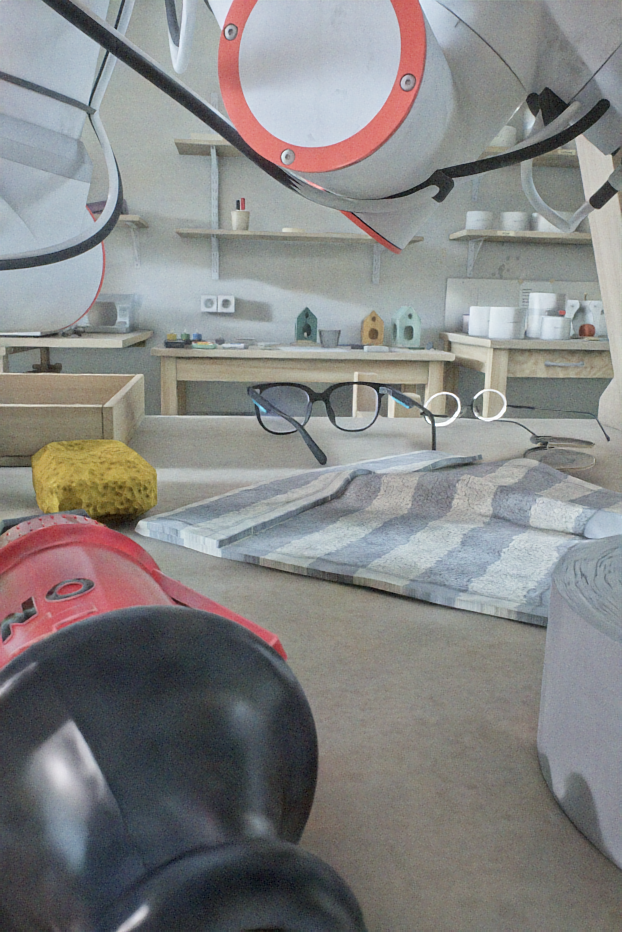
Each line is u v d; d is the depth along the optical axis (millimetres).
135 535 397
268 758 128
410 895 158
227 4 298
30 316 542
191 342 2962
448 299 3271
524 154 363
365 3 267
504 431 762
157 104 3009
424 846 173
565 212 3038
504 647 275
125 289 3145
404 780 197
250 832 105
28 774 114
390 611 306
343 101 276
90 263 570
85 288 575
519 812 185
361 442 682
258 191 3115
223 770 115
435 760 206
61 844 107
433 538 385
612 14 346
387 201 350
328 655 266
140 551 219
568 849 173
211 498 441
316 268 3202
